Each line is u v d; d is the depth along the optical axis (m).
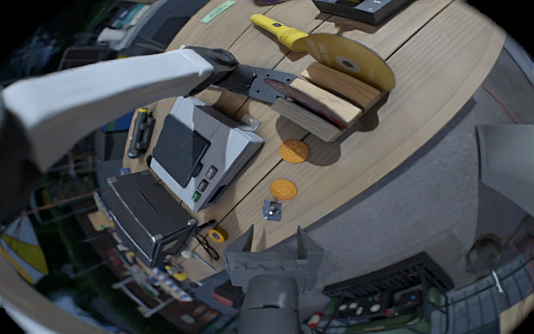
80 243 3.663
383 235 0.967
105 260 3.465
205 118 0.284
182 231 0.451
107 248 3.814
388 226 0.936
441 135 0.638
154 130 0.459
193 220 0.484
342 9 0.118
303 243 0.217
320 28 0.177
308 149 0.278
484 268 0.514
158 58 0.106
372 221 0.977
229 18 0.224
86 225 3.870
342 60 0.144
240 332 0.101
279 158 0.310
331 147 0.262
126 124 1.186
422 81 0.157
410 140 0.203
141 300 3.269
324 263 1.251
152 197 0.469
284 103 0.221
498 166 0.379
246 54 0.256
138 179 0.488
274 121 0.289
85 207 4.258
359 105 0.190
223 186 0.362
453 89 0.136
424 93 0.164
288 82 0.240
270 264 0.182
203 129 0.294
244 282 0.190
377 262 1.038
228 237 0.459
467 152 0.585
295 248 1.326
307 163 0.290
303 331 0.128
